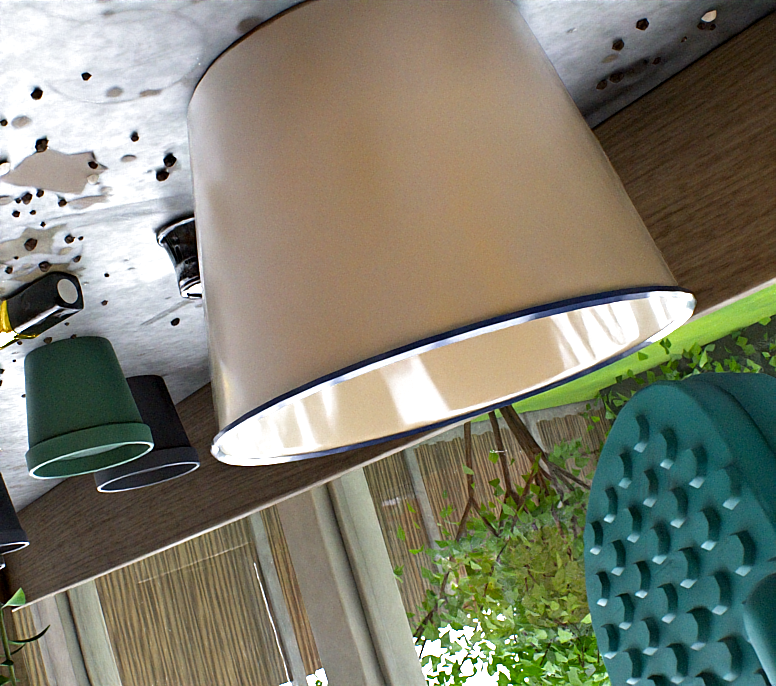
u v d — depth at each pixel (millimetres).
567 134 297
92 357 557
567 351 399
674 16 383
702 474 67
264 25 304
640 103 455
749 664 59
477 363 417
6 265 428
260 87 298
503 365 414
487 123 282
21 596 810
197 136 326
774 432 65
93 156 357
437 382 419
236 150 301
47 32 274
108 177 378
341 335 264
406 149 275
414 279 261
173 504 820
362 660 779
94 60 296
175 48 305
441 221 266
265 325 280
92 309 521
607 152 472
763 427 65
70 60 292
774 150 406
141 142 359
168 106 340
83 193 384
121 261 468
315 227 276
